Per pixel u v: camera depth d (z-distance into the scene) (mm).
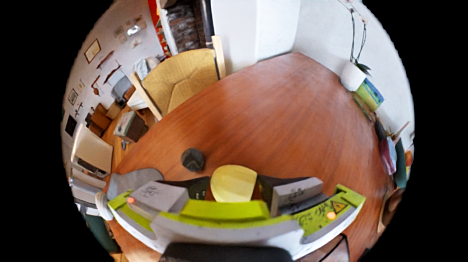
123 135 656
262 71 249
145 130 1069
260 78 230
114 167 748
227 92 206
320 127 156
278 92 203
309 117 168
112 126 1201
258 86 213
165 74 306
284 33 294
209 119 172
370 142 121
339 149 130
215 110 182
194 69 356
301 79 235
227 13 221
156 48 1501
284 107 181
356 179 92
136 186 103
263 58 342
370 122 155
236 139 152
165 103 390
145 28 863
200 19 777
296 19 250
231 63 435
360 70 137
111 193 72
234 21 240
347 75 205
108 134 1091
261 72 246
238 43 317
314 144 140
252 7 158
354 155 117
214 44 293
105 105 1062
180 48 1047
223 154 141
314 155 131
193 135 158
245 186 99
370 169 88
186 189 59
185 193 56
